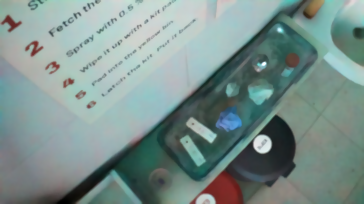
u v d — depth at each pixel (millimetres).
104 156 528
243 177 1194
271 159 1127
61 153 383
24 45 198
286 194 1410
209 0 436
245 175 1106
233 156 636
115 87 353
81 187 546
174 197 581
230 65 724
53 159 375
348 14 1178
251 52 765
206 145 644
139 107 500
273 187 1427
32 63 216
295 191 1419
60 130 343
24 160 317
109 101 365
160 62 409
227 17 541
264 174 1102
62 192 483
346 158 1517
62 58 243
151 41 350
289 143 1171
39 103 276
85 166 487
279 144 1160
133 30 304
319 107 1667
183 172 611
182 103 697
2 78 216
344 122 1626
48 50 223
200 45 529
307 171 1476
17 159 302
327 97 1701
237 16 581
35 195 401
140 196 545
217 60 679
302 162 1501
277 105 704
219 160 620
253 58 762
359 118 1641
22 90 245
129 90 390
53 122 318
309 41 801
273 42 790
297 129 1595
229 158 634
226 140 652
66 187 482
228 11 525
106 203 560
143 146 633
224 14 519
